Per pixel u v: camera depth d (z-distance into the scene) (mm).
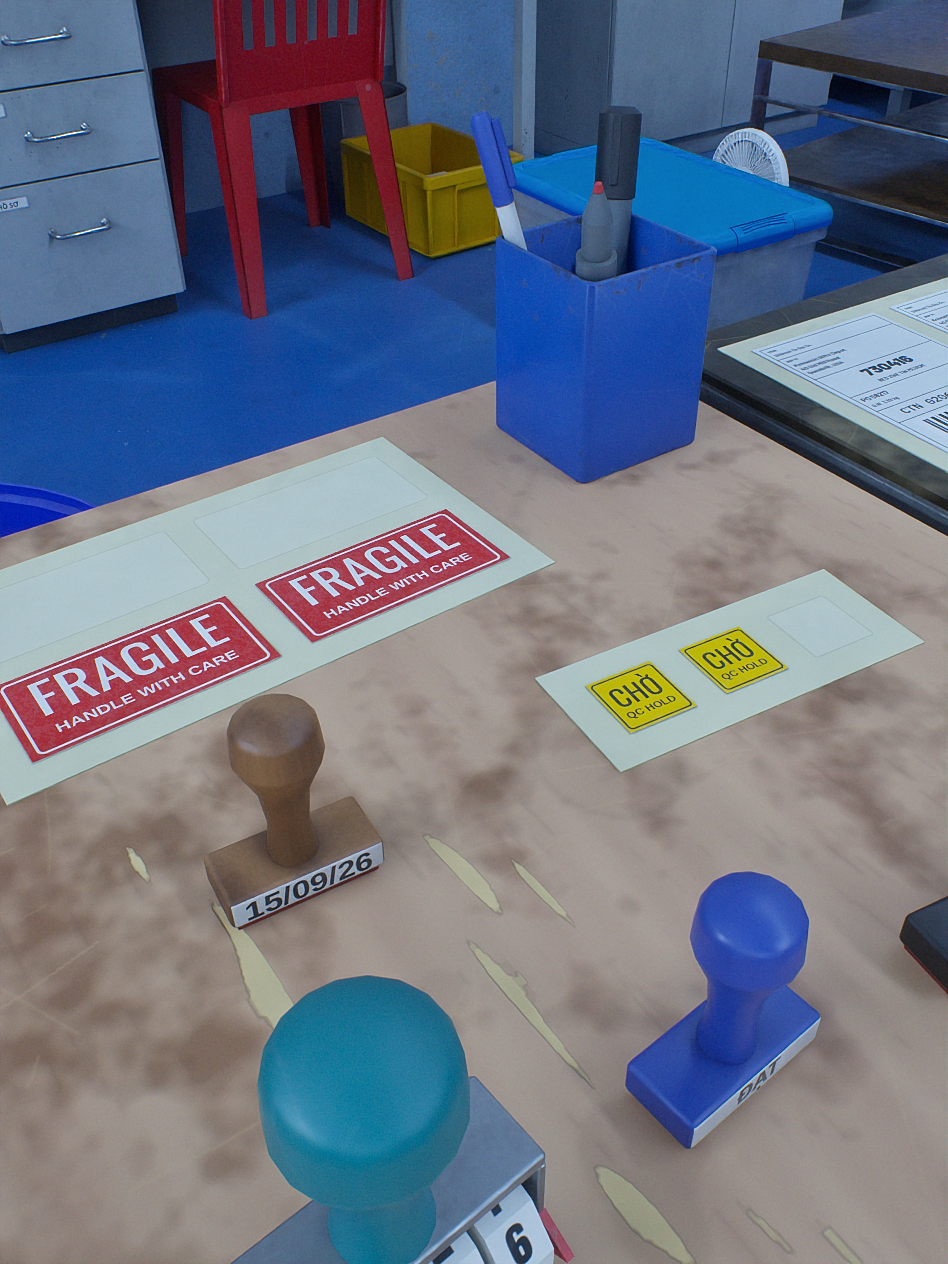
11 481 2031
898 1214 282
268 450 2105
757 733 417
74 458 2092
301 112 2847
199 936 350
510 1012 328
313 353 2428
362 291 2691
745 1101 306
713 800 391
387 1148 166
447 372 2348
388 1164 167
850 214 3061
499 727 421
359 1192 169
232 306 2633
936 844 374
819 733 416
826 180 2775
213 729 422
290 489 553
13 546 519
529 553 508
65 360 2419
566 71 3298
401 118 3102
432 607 478
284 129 3175
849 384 631
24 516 956
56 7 2113
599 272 493
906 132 2545
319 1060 171
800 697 432
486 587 488
